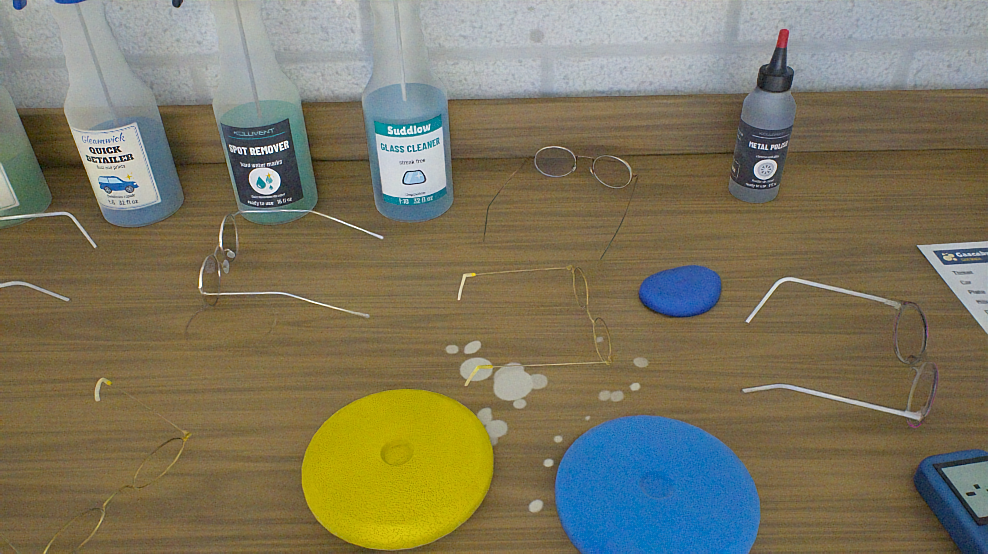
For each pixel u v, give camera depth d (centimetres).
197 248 83.1
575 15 89.4
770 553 53.4
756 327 71.1
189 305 75.8
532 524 55.7
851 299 73.7
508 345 70.1
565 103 91.8
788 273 77.0
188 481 59.5
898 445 60.2
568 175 92.5
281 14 89.8
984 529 51.7
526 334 71.2
